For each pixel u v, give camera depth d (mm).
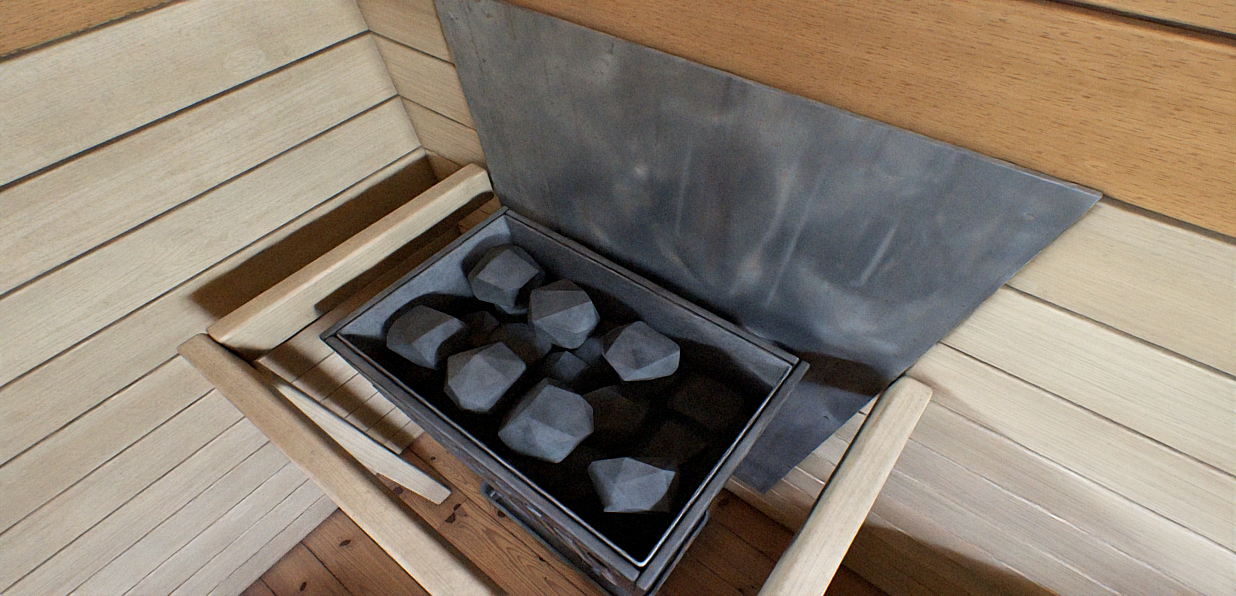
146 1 460
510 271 576
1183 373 336
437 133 715
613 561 392
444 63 580
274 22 544
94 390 612
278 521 1021
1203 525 420
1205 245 276
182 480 785
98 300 563
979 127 300
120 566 785
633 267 649
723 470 433
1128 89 248
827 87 336
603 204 583
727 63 366
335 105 644
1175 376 341
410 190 811
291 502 1019
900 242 382
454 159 744
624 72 419
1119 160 271
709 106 394
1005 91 279
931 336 433
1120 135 263
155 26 474
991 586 732
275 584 1068
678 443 520
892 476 667
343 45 612
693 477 595
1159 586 511
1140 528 466
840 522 406
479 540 1112
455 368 497
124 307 587
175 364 672
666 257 587
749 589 1046
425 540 404
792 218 428
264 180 628
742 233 479
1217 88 230
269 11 535
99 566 756
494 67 516
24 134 448
